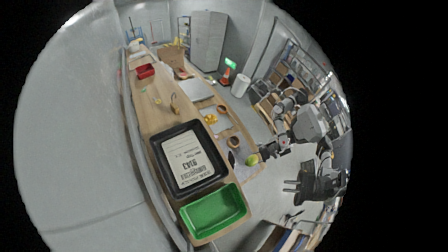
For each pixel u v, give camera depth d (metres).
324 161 0.179
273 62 1.326
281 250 0.332
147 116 0.370
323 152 0.210
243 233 1.087
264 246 0.687
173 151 0.311
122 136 0.294
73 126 0.097
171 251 0.178
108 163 0.169
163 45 3.350
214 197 0.268
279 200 1.206
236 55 1.449
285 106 0.471
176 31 2.520
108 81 0.282
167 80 0.442
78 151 0.098
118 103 0.348
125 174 0.219
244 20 0.608
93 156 0.131
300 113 0.376
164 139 0.333
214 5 0.635
